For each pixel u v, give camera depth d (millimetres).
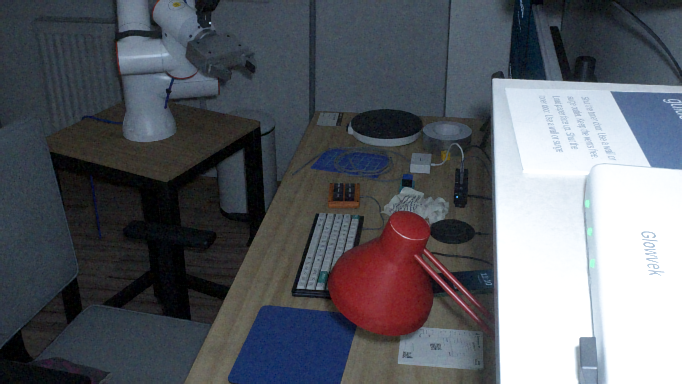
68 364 1874
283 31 3363
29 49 3568
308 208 1974
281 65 3428
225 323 1569
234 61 1857
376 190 2055
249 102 3523
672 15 1097
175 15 1886
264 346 1499
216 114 2473
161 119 2300
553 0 2336
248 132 2383
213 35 1875
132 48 1952
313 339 1516
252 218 2544
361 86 3416
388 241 989
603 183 435
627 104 620
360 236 1839
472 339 1506
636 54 1313
